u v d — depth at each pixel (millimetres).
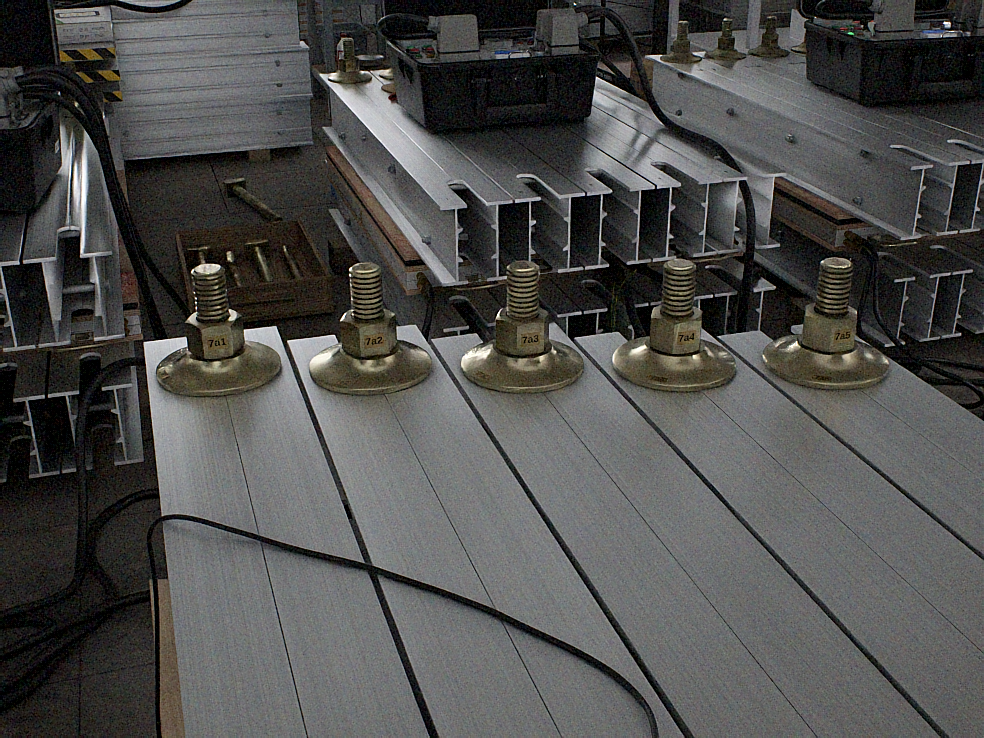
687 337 1297
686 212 2750
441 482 1108
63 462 2403
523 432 1197
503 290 2789
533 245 2756
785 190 3202
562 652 881
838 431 1194
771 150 3365
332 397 1272
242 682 853
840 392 1274
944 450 1156
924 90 3242
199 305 1289
